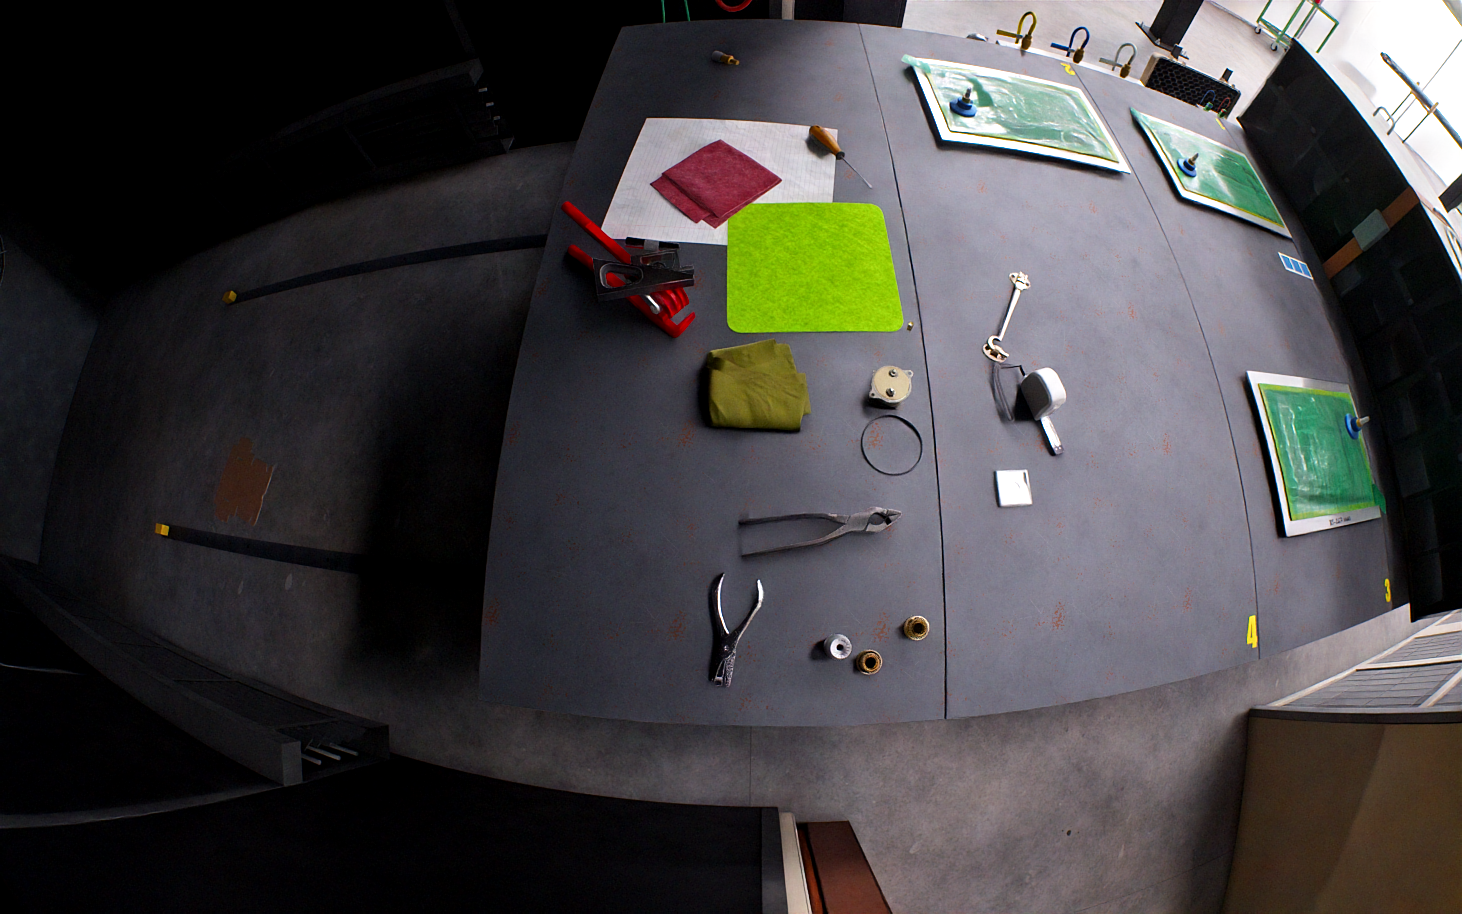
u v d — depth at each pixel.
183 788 0.470
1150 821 1.024
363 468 1.368
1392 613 1.117
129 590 1.216
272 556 1.277
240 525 1.312
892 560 0.649
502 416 1.408
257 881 0.358
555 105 1.577
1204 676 1.143
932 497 0.672
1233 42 2.530
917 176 0.844
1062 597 0.628
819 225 0.803
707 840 0.890
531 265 1.565
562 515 0.671
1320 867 0.580
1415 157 2.725
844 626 0.626
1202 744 1.080
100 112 0.725
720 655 0.606
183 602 1.218
